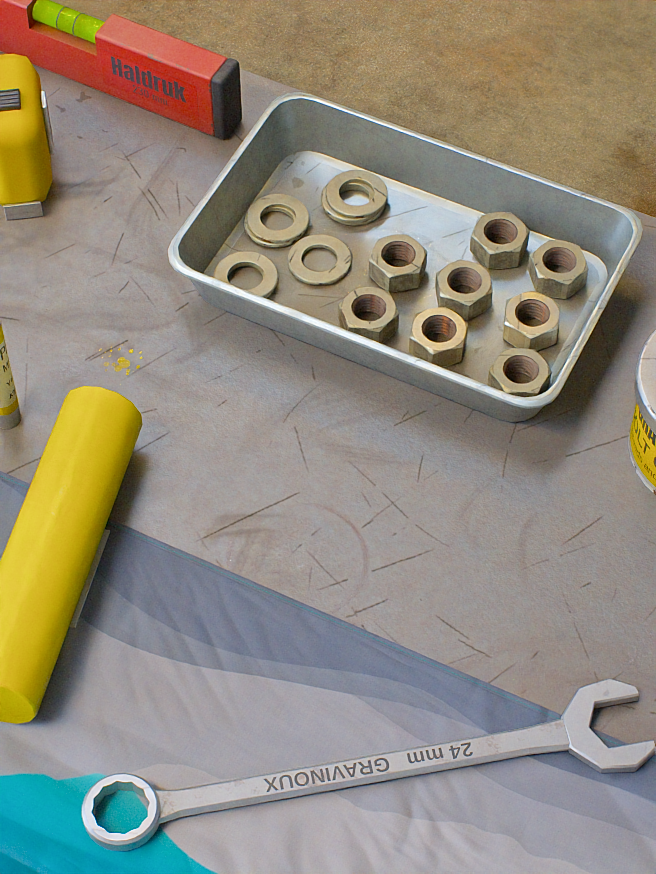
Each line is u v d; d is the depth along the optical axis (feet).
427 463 3.430
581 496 3.391
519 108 7.571
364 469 3.422
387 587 3.284
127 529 3.344
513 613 3.255
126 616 3.245
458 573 3.300
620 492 3.396
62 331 3.599
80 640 3.219
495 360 3.480
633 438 3.405
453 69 7.694
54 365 3.553
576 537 3.342
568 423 3.481
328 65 7.705
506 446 3.451
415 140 3.714
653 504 3.381
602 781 3.074
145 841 3.000
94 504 3.232
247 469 3.422
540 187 3.651
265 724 3.131
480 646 3.219
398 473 3.418
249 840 3.015
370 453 3.442
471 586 3.285
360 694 3.162
